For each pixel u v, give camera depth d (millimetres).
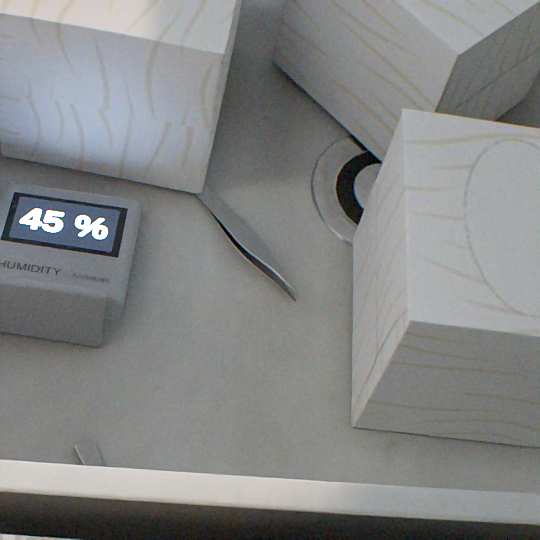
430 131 557
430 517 283
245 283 663
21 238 641
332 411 632
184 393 636
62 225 648
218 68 583
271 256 657
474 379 558
